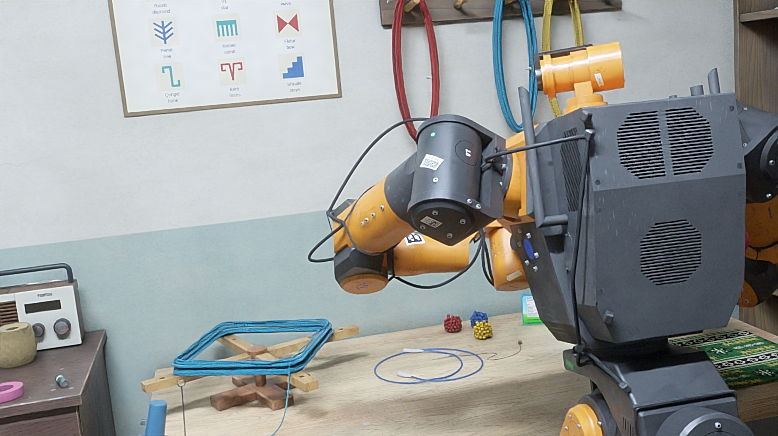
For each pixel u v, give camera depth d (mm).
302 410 1688
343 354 2013
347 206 1278
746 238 1040
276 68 1991
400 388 1760
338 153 2058
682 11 2222
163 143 1957
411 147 2101
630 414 1008
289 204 2047
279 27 1979
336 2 2005
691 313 1016
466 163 1079
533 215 1066
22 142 1886
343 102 2043
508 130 2154
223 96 1971
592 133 945
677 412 987
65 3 1867
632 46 2201
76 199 1930
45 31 1865
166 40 1924
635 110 973
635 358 1064
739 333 1907
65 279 1896
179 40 1930
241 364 1641
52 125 1896
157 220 1979
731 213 999
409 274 1361
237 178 2008
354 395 1744
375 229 1198
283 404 1707
